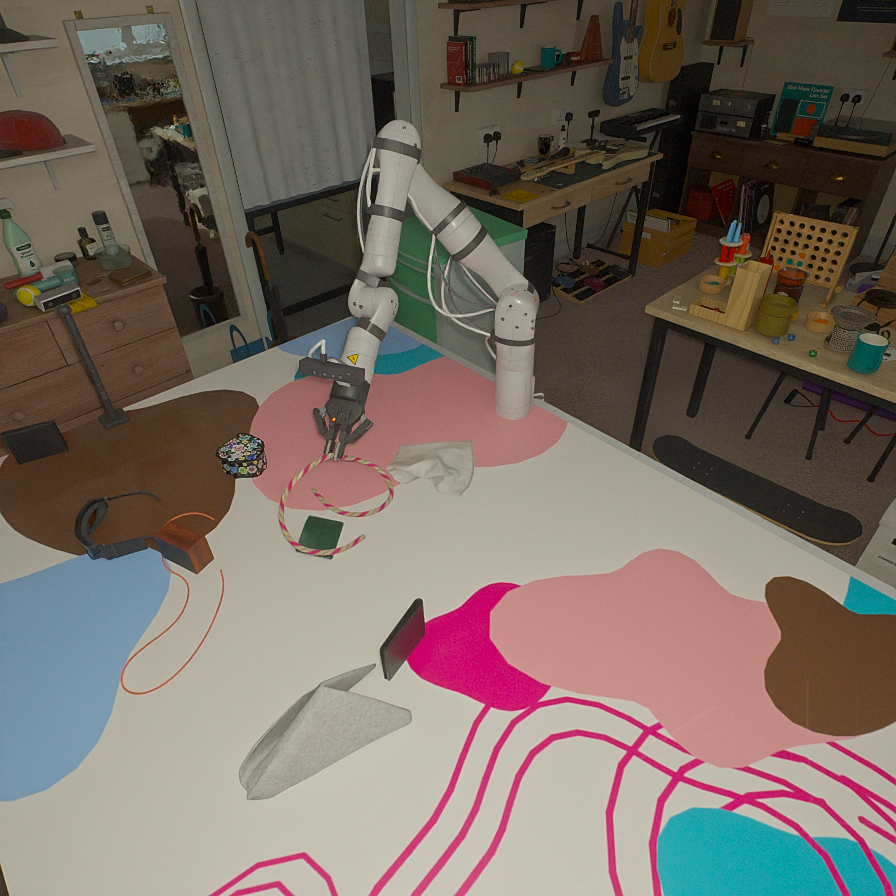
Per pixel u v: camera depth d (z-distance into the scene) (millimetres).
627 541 1218
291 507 1320
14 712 975
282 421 1566
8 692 1002
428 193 1299
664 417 2919
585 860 795
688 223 4236
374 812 846
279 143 2961
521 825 828
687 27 4278
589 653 1027
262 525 1281
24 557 1231
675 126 4146
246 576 1176
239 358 2877
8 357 1936
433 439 1491
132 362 2214
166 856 812
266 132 2892
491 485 1356
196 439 1518
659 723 931
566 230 4297
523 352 1420
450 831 825
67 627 1097
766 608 1086
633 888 770
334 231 4239
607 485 1346
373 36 3942
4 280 2161
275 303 2577
